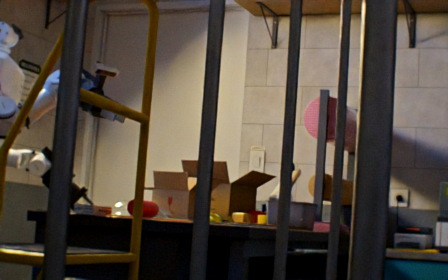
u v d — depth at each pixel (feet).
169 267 8.337
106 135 16.054
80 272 8.706
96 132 16.099
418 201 13.464
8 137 7.165
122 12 16.154
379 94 1.776
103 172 15.978
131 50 16.084
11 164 10.457
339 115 1.531
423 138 13.561
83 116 16.000
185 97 15.532
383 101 1.775
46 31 15.255
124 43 16.162
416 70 13.741
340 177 1.520
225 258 9.439
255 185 12.249
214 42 0.987
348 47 1.548
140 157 6.829
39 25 15.042
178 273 8.319
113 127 16.019
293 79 1.258
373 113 1.772
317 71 14.380
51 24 15.395
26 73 14.716
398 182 13.626
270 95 14.644
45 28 15.221
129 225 8.324
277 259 1.233
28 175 14.864
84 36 0.716
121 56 16.150
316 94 14.336
